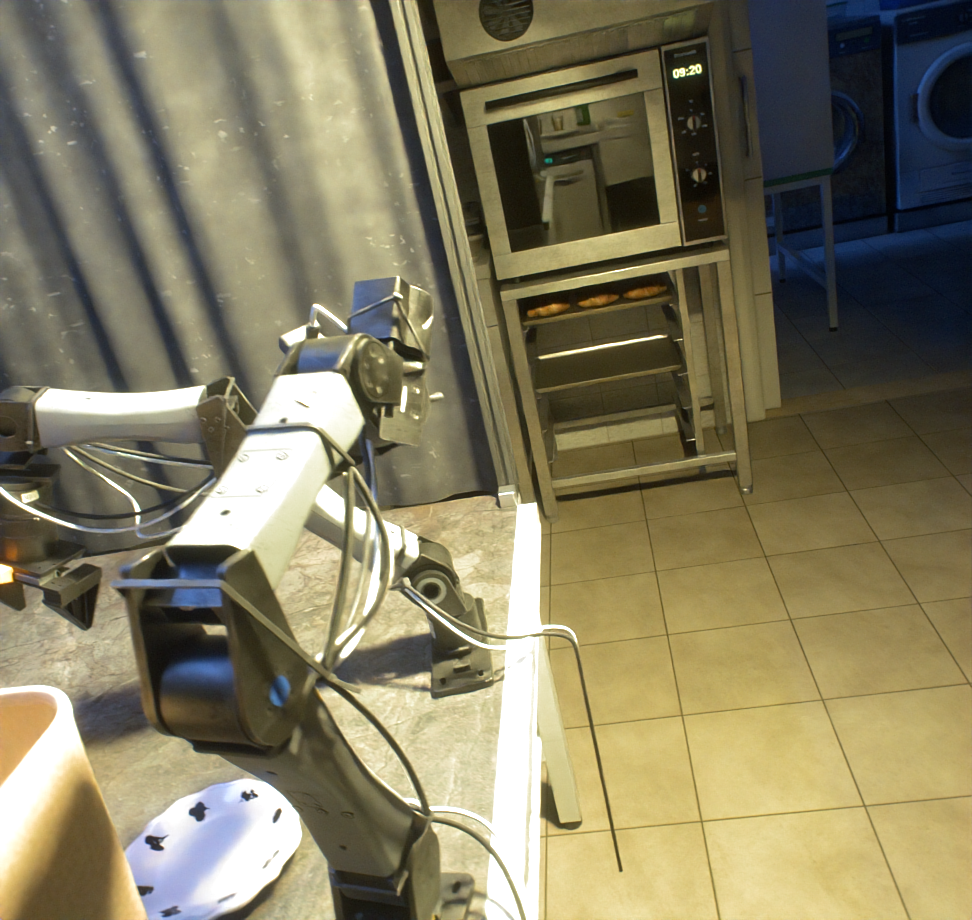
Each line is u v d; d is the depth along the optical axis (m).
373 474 0.796
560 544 2.865
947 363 3.505
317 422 0.640
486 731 1.047
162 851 0.969
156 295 1.508
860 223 5.290
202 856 0.954
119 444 1.641
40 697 0.694
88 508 1.679
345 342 0.691
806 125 3.702
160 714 0.573
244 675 0.540
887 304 4.237
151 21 1.336
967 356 3.526
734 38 2.933
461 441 1.585
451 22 2.253
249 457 0.631
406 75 1.300
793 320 4.302
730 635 2.289
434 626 1.165
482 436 1.562
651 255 2.718
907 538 2.513
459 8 2.239
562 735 1.743
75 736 0.672
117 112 1.399
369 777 0.677
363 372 0.686
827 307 4.046
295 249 1.464
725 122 2.975
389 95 1.350
